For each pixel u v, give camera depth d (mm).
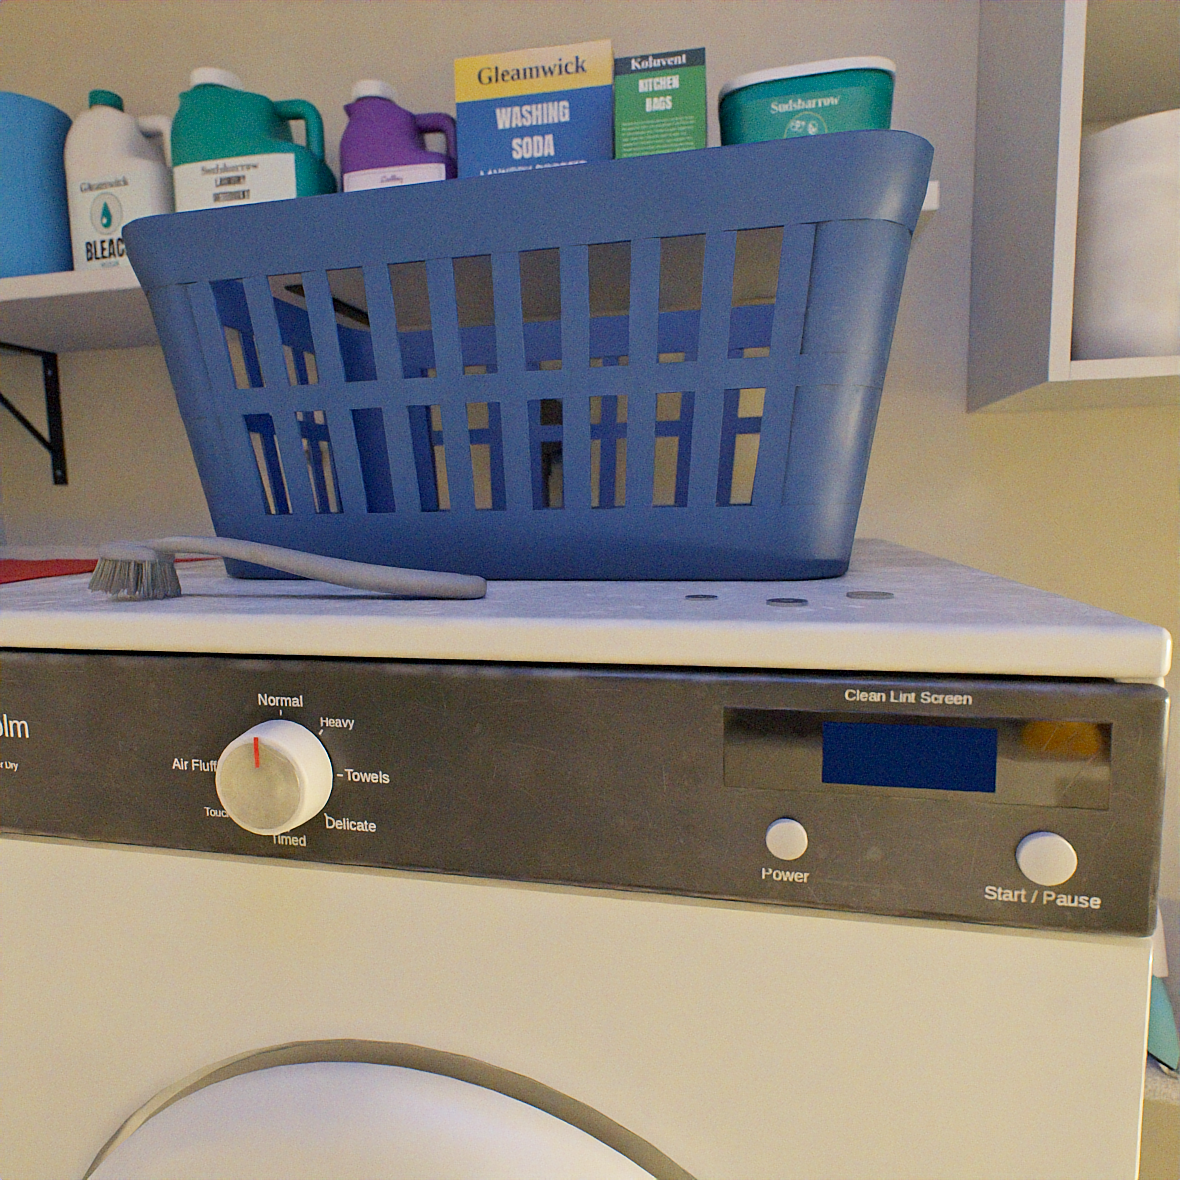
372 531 574
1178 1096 694
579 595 465
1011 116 862
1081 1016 340
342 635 399
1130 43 791
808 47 1037
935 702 336
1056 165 733
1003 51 891
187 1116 424
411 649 392
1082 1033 341
